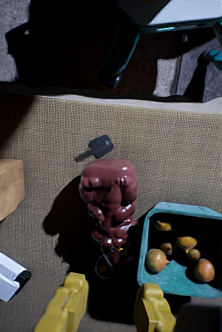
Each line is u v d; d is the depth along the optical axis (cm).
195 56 106.3
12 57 111.4
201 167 39.7
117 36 72.1
